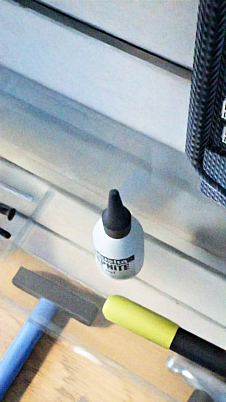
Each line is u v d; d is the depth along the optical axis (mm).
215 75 260
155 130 365
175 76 317
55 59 364
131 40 313
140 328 404
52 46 355
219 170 309
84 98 380
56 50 356
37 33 353
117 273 419
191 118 286
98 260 418
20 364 649
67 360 661
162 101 339
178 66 318
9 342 673
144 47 313
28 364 661
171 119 347
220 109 278
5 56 392
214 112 282
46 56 366
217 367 394
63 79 376
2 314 687
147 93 340
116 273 420
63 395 646
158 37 300
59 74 374
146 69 324
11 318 684
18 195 459
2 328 680
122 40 335
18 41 370
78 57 349
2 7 352
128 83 343
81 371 655
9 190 461
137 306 410
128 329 410
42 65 376
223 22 236
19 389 651
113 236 389
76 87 375
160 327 402
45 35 350
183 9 277
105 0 300
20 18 351
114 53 328
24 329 662
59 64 365
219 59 253
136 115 363
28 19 347
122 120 376
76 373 655
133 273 426
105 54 333
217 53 249
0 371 643
